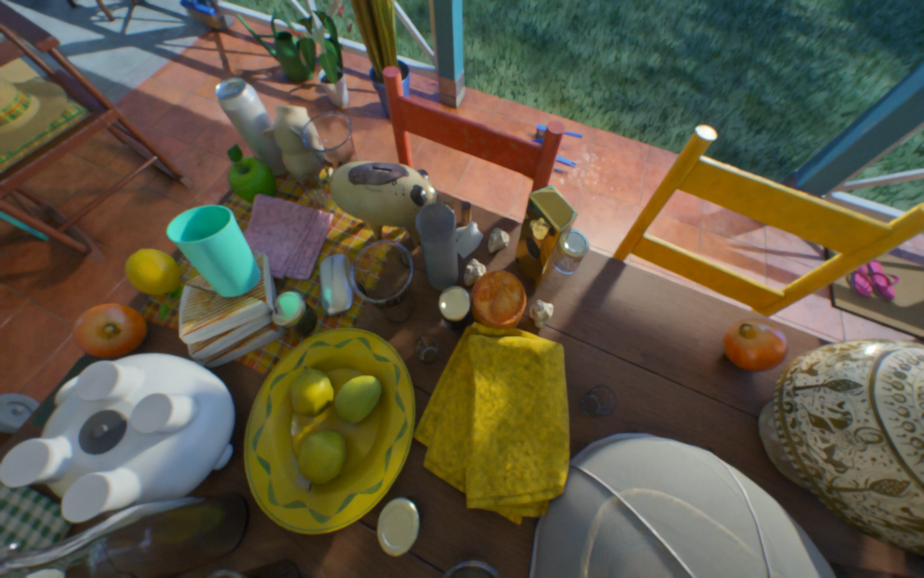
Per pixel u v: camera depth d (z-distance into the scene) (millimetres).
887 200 1645
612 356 509
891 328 1338
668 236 1527
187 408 354
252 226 586
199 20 2146
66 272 1416
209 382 405
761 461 448
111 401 337
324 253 583
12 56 1237
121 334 464
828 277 560
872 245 498
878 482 304
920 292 1396
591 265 579
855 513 330
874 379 324
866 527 329
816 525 418
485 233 606
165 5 2345
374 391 434
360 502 406
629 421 469
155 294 515
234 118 541
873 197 1638
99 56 2079
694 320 536
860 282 1398
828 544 409
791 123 1884
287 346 510
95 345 449
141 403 328
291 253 564
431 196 518
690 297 554
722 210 1596
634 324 532
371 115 1866
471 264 560
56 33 2183
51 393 478
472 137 582
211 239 384
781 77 2062
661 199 606
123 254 1461
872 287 1404
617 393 485
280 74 2018
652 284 564
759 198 529
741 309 545
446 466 430
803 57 2156
